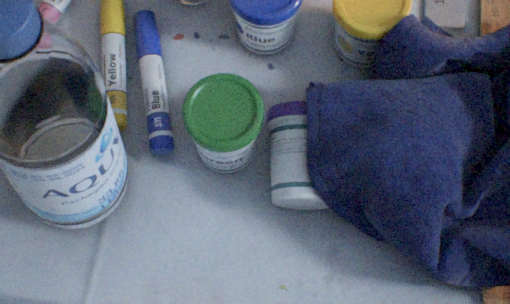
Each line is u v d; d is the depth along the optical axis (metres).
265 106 0.768
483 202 0.690
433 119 0.663
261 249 0.723
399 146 0.652
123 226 0.733
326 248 0.722
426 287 0.709
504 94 0.735
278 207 0.735
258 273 0.716
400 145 0.652
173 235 0.729
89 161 0.623
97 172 0.645
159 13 0.802
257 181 0.744
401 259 0.717
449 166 0.657
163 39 0.793
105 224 0.734
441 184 0.650
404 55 0.702
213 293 0.712
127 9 0.805
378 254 0.719
